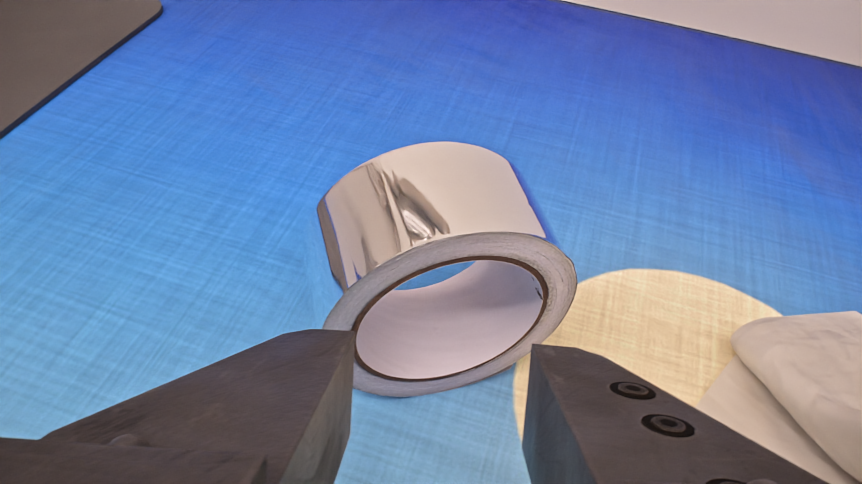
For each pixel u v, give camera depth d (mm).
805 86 491
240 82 439
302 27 496
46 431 258
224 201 357
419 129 416
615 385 115
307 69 455
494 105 441
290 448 83
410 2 537
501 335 275
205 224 344
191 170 373
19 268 314
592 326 315
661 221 371
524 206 230
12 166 365
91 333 292
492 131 420
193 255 328
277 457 80
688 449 91
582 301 326
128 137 390
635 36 525
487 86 456
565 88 462
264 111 418
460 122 424
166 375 280
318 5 523
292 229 346
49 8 484
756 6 512
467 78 462
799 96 480
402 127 416
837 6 493
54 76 422
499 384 289
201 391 100
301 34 489
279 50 471
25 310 298
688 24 540
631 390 112
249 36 482
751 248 361
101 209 346
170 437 84
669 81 480
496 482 257
